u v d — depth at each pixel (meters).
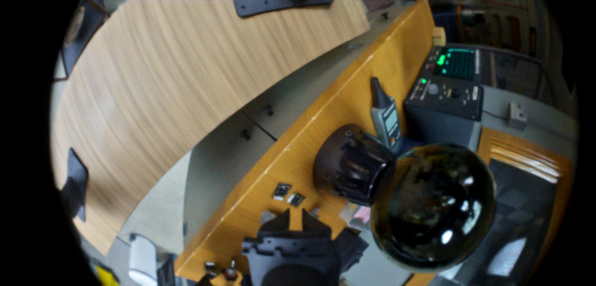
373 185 0.226
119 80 0.112
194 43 0.178
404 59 0.393
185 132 0.201
